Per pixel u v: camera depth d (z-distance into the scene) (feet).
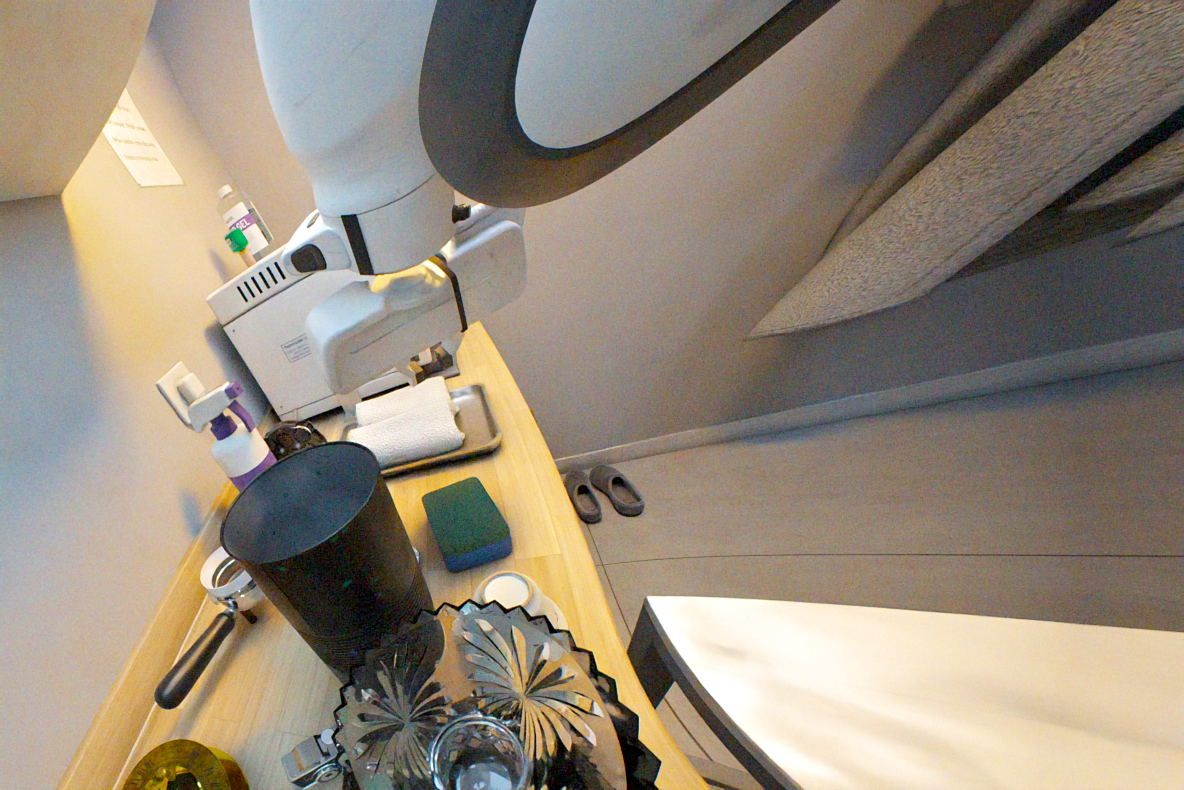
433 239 0.615
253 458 1.572
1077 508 2.189
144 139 2.062
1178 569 2.005
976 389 2.625
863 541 2.288
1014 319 2.443
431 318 0.861
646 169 2.197
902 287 2.084
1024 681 0.790
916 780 0.743
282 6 0.402
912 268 2.052
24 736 1.038
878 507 2.380
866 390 2.691
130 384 1.659
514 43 0.255
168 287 1.996
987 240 1.988
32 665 1.115
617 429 3.321
